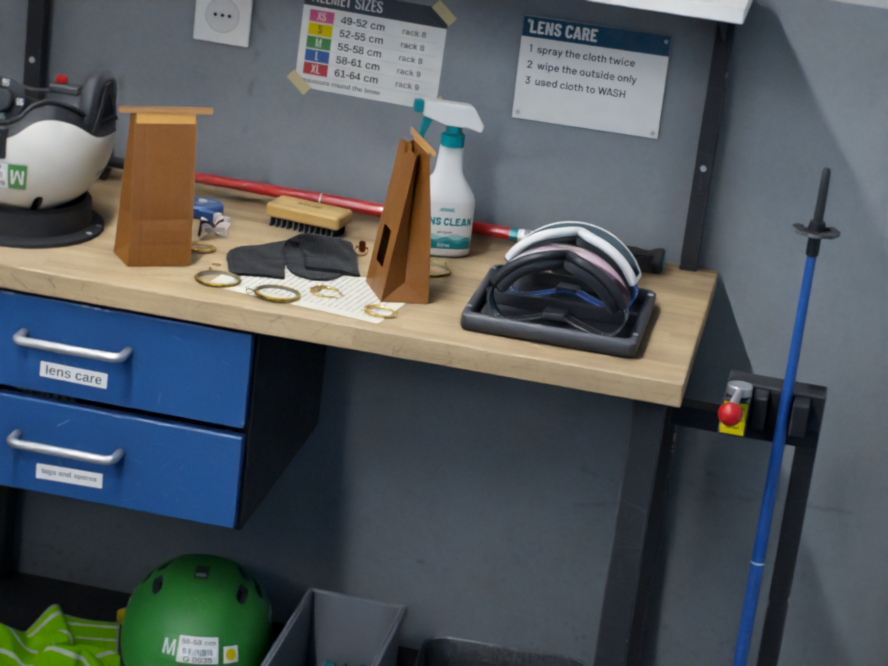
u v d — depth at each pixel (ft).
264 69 11.272
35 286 9.899
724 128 10.932
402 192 9.925
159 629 10.702
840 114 10.810
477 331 9.781
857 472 11.300
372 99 11.213
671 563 11.620
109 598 12.017
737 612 11.630
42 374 10.054
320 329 9.711
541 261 9.700
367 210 11.068
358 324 9.705
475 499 11.719
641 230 11.151
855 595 11.486
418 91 11.158
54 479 10.191
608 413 11.452
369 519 11.862
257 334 9.895
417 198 9.950
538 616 11.841
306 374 10.992
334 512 11.887
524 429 11.560
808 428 10.047
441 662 11.055
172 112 9.972
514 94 11.058
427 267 10.013
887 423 11.200
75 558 12.246
